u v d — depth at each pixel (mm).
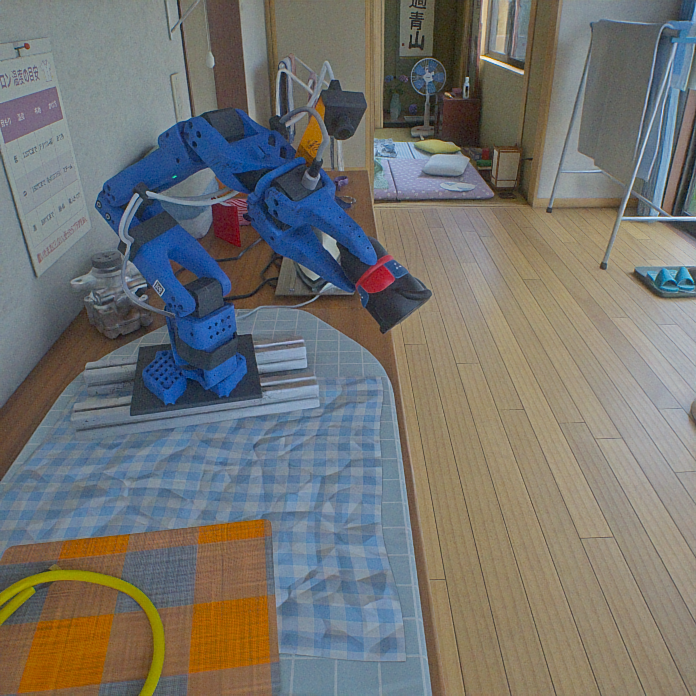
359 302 966
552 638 1249
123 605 444
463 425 1893
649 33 2577
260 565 477
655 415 1919
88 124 994
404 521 519
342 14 3275
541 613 1303
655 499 1595
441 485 1661
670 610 1297
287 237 456
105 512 530
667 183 3470
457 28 6321
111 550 490
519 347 2308
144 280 865
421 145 5053
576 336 2377
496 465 1728
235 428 634
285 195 416
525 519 1545
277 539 502
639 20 3281
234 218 1158
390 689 389
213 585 460
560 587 1361
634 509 1566
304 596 453
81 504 538
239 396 621
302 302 969
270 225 440
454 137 5428
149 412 604
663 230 3463
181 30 1563
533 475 1688
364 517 522
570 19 3281
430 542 1486
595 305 2615
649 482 1652
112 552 488
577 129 3596
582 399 2004
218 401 617
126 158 1173
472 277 2889
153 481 564
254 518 523
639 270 2927
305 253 454
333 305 958
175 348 593
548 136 3618
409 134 5991
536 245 3256
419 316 2542
